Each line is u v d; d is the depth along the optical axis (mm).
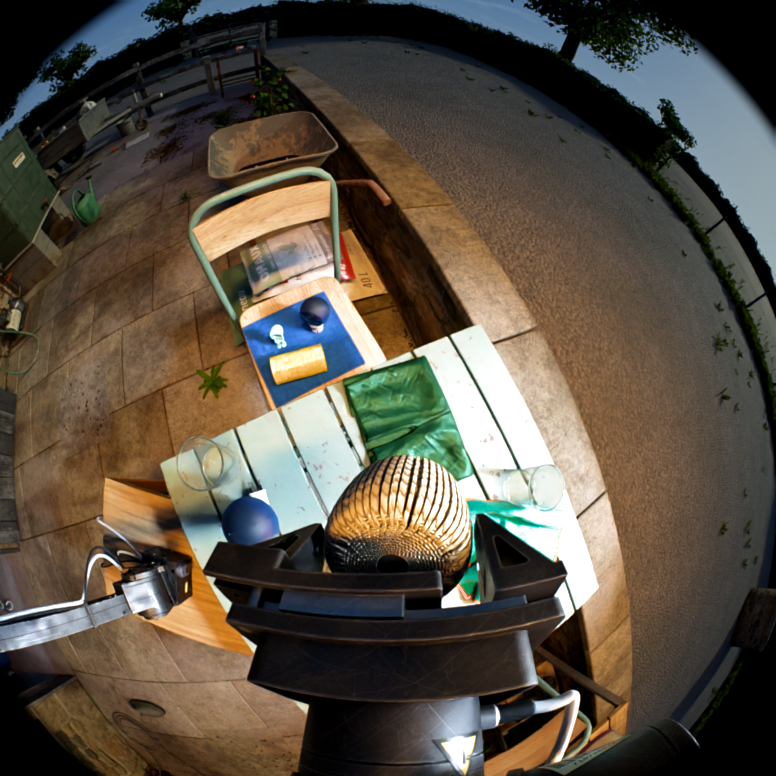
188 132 1776
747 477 1681
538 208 1902
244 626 65
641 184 3314
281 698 795
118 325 1166
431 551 110
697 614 1084
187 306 1251
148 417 1081
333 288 857
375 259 1454
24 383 937
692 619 1068
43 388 974
